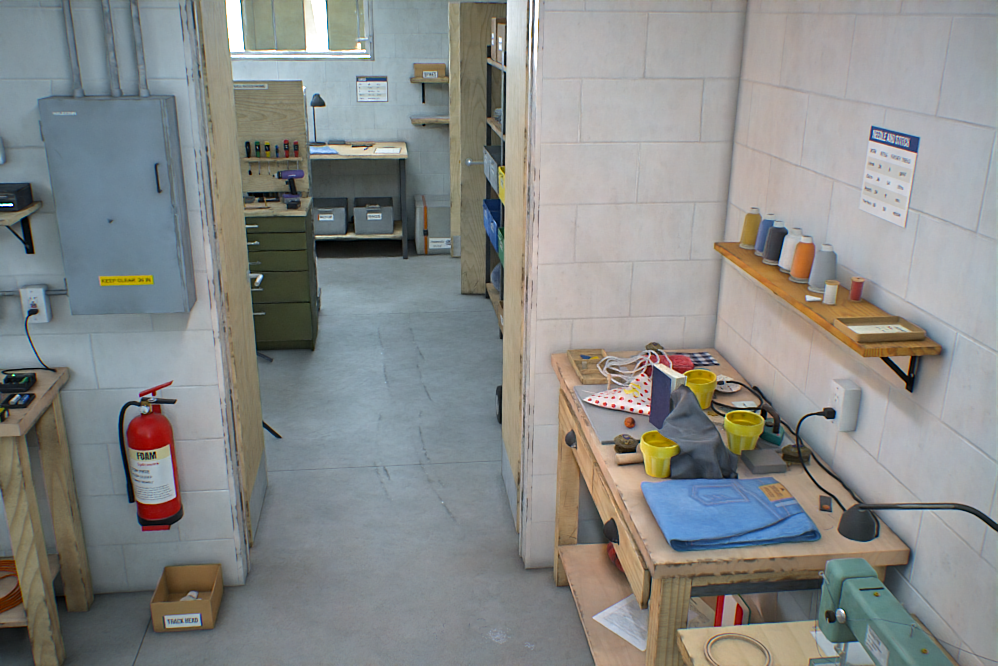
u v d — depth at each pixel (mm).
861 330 1980
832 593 1658
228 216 3339
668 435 2375
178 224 2813
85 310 2871
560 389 3131
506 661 3029
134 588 3372
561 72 2910
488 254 6705
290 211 5409
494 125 5955
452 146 7583
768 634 1987
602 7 2856
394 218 8460
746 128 2935
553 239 3095
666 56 2929
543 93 2926
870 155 2185
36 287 2921
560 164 3010
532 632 3171
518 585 3429
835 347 2391
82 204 2760
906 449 2074
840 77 2320
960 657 1897
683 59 2938
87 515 3251
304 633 3157
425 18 7895
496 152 6441
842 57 2307
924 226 1977
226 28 3424
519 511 3723
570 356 3118
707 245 3164
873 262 2190
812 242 2321
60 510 3120
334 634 3153
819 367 2485
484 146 6418
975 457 1828
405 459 4379
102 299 2865
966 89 1819
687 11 2889
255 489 3764
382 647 3091
